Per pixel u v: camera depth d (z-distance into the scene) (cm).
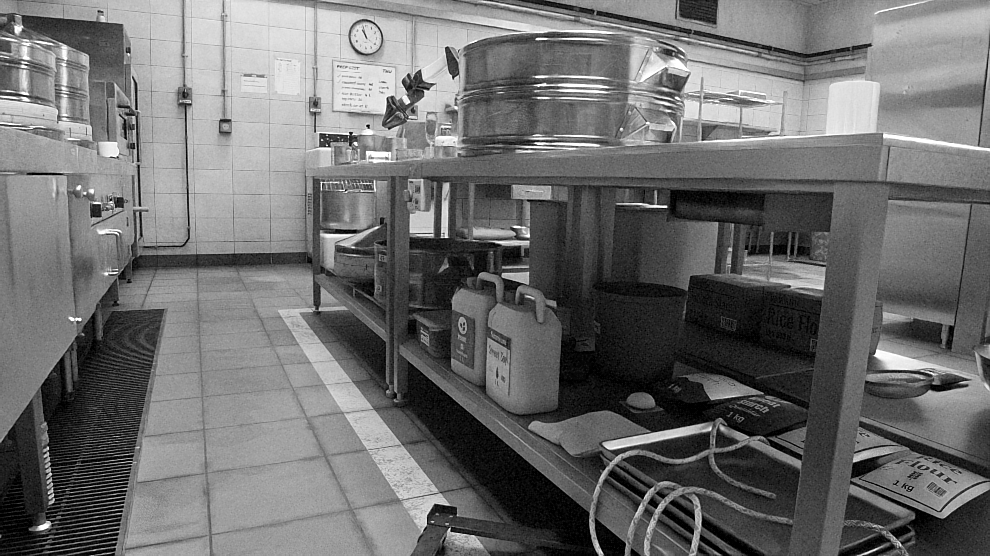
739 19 723.2
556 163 104.8
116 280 338.0
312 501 141.1
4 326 82.1
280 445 170.5
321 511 137.0
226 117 497.2
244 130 506.8
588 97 118.0
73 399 196.9
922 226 311.5
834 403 62.6
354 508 138.9
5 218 84.4
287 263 538.0
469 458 167.2
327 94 531.7
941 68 298.5
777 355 198.0
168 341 272.4
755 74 747.3
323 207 471.6
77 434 171.1
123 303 348.8
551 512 140.4
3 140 77.1
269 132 515.7
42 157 97.9
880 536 85.0
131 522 128.0
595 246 240.2
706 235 294.1
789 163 63.6
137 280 426.9
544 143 120.3
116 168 241.2
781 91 771.4
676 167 78.8
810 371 176.3
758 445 113.7
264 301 369.8
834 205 61.9
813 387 64.8
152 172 481.4
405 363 202.8
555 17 610.5
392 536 128.4
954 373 183.2
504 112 123.4
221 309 343.0
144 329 293.1
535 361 139.2
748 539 79.8
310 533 128.0
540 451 121.6
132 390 208.3
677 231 285.6
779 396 163.2
